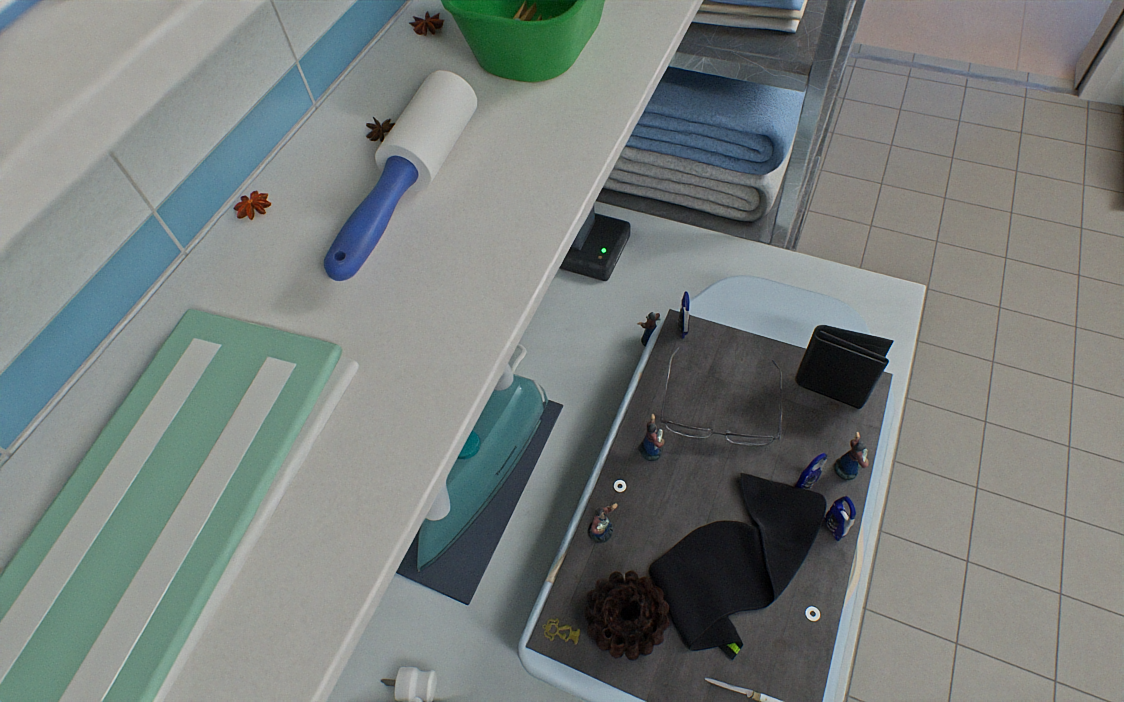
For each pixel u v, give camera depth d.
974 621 1.672
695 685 0.749
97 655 0.416
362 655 0.883
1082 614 1.659
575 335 1.122
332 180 0.659
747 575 0.805
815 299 1.011
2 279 0.485
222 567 0.444
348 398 0.527
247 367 0.523
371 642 0.891
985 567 1.736
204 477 0.475
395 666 0.872
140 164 0.558
